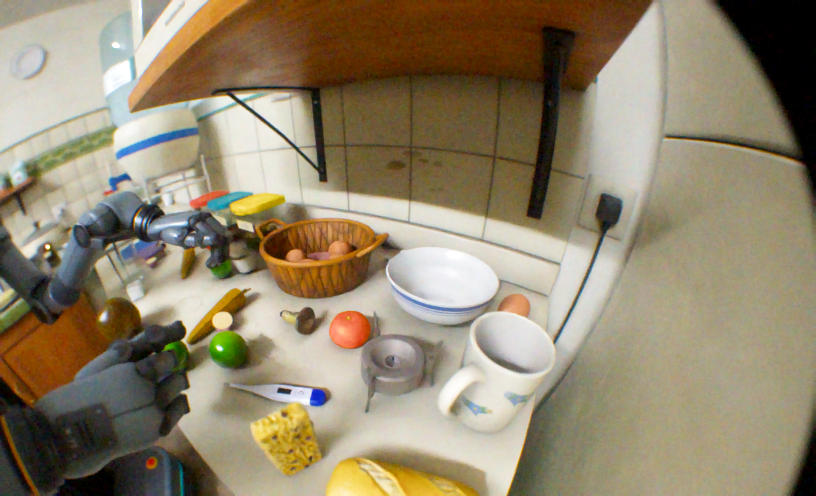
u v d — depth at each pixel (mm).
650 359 152
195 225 345
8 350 510
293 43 175
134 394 152
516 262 409
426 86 342
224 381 305
